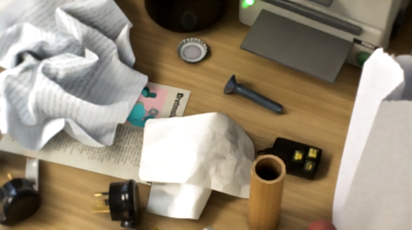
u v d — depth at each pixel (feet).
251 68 3.835
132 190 3.389
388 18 3.564
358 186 3.033
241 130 3.578
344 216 3.198
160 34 3.917
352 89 3.788
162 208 3.501
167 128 3.531
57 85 3.541
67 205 3.509
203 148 3.471
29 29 3.792
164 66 3.835
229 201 3.525
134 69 3.826
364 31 3.655
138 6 3.991
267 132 3.681
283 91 3.780
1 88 3.617
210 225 3.474
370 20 3.605
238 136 3.548
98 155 3.616
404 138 2.816
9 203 3.370
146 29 3.930
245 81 3.802
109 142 3.605
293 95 3.770
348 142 3.026
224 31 3.929
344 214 3.185
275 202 3.285
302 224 3.480
